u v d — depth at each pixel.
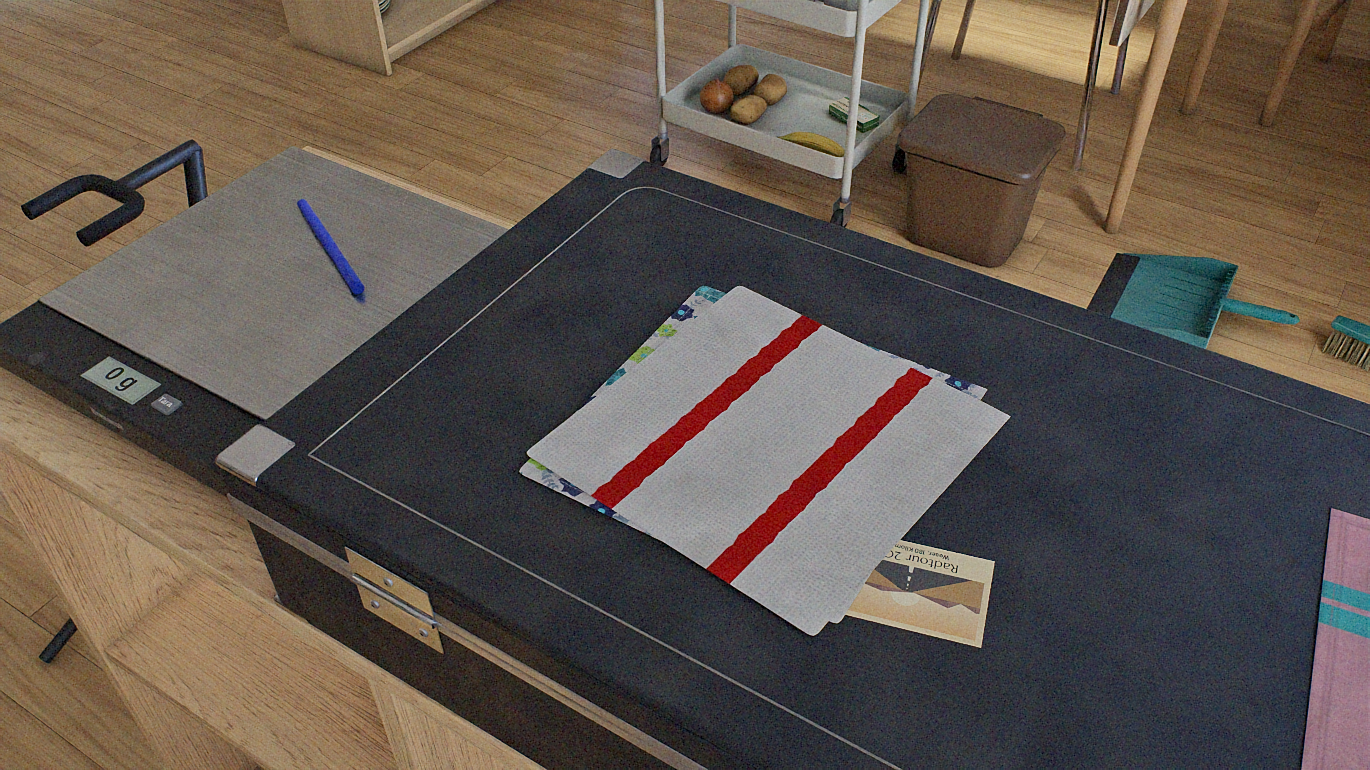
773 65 2.593
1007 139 2.154
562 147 2.613
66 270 2.300
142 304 0.925
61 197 1.223
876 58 2.900
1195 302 2.173
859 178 2.503
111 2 3.199
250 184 1.050
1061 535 0.611
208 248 0.979
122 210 1.193
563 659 0.570
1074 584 0.587
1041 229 2.356
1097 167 2.522
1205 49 2.569
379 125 2.694
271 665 1.136
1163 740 0.523
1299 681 0.544
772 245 0.803
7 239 2.381
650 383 0.698
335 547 0.641
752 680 0.549
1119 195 2.280
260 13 3.136
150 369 0.873
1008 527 0.615
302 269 0.956
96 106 2.778
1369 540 0.604
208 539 0.798
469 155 2.593
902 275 0.776
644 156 2.580
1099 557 0.600
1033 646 0.561
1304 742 0.521
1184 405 0.681
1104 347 0.720
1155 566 0.595
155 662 1.141
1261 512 0.621
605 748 0.600
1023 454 0.654
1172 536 0.609
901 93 2.444
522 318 0.749
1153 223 2.366
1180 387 0.693
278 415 0.686
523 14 3.109
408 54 2.951
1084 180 2.485
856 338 0.730
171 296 0.932
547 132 2.661
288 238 0.988
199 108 2.764
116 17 3.130
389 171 2.549
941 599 0.581
